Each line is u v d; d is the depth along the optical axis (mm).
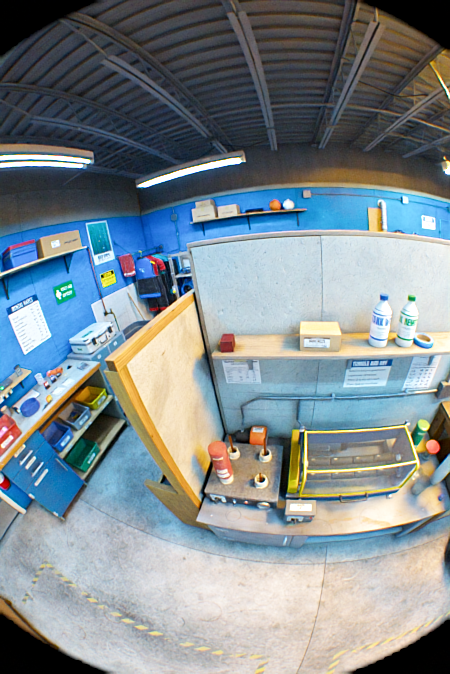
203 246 904
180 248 3529
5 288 1347
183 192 3199
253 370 1138
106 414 2401
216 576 887
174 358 853
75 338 2085
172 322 843
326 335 795
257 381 1165
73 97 622
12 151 448
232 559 1011
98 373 2035
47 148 654
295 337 962
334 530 713
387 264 742
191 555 1052
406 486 773
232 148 2596
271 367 1105
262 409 1256
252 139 2356
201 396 1101
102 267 2675
